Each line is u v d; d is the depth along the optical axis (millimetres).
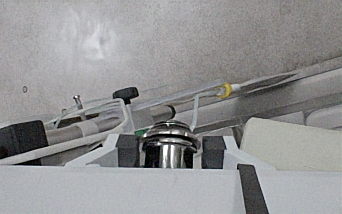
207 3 1234
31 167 113
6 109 1904
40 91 1744
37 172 108
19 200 95
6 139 288
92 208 92
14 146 284
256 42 1161
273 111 383
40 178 105
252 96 646
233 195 100
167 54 1342
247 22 1169
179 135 152
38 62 1725
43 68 1712
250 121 298
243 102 654
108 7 1461
